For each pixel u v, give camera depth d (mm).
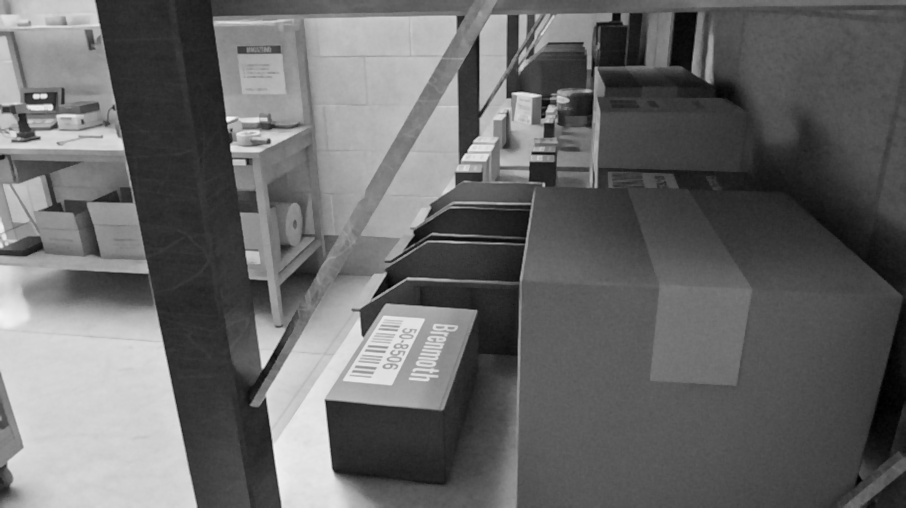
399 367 492
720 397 377
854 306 345
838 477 383
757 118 832
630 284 362
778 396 371
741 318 357
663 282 361
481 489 457
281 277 3295
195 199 323
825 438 375
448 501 447
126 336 3255
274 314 3284
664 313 363
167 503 2153
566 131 1671
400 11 312
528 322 379
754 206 487
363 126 3578
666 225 450
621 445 399
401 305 592
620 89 918
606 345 376
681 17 1157
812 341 356
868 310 345
